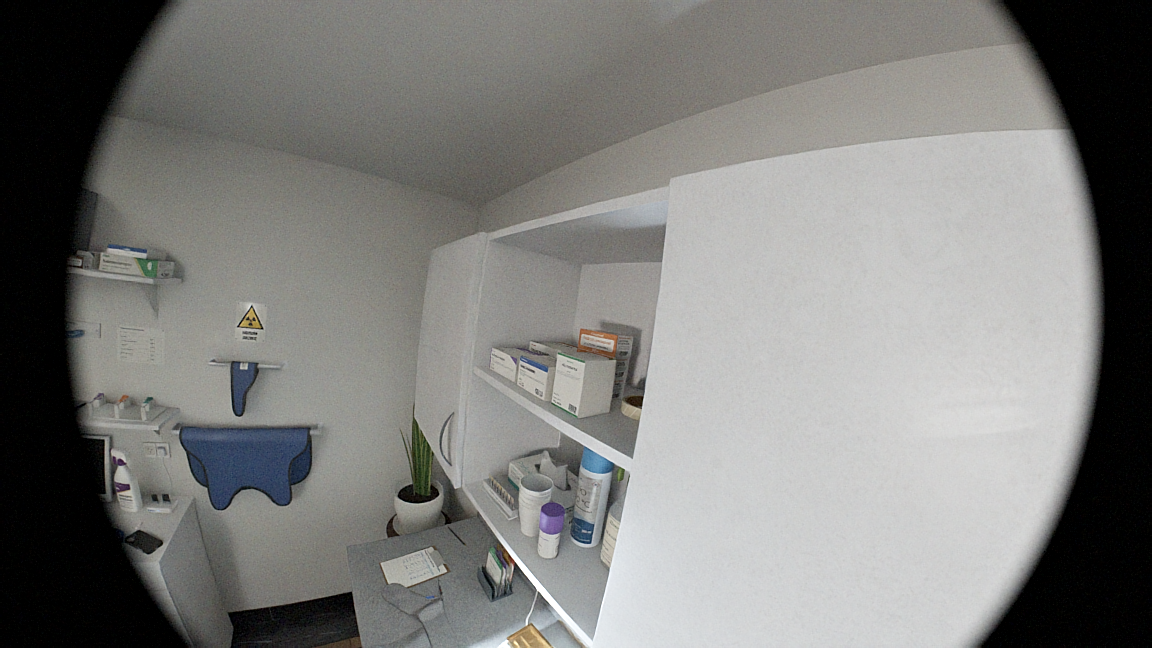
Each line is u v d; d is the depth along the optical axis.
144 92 0.389
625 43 0.464
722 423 0.229
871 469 0.144
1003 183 0.096
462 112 0.736
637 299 0.709
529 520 0.521
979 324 0.109
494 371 0.648
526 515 0.521
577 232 0.516
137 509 0.477
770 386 0.205
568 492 0.621
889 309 0.150
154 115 0.503
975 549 0.086
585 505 0.518
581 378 0.434
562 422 0.416
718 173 0.254
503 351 0.640
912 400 0.134
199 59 0.370
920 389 0.131
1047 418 0.073
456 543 1.023
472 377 0.672
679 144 0.669
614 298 0.764
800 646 0.141
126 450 0.531
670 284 0.284
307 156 0.993
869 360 0.157
